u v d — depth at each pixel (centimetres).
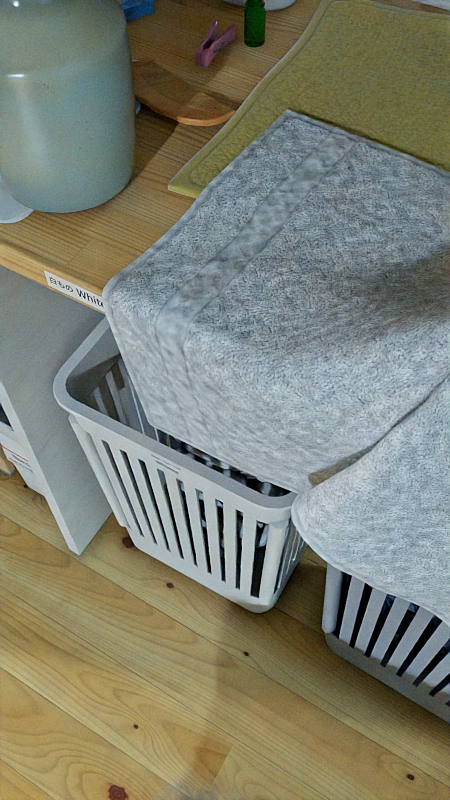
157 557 134.3
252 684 123.4
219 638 127.8
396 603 92.9
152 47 77.5
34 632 129.1
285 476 65.0
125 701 122.4
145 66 74.5
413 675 110.6
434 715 120.1
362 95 71.4
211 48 74.8
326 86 72.3
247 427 59.1
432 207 61.8
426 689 112.1
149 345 59.6
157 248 60.5
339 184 63.7
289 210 61.8
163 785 115.3
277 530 93.0
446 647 100.7
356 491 53.4
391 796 113.7
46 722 120.8
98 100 55.0
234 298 56.9
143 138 69.1
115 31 53.9
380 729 119.1
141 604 131.4
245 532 99.8
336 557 60.8
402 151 66.6
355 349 49.5
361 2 80.4
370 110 70.0
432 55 74.8
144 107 71.8
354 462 57.3
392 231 60.2
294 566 131.2
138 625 129.3
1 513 141.9
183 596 132.0
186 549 120.7
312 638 127.4
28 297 88.9
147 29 79.4
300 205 62.1
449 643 99.6
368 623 104.4
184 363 57.9
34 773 116.7
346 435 53.8
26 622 130.1
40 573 135.0
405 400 49.2
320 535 58.9
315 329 53.1
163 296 57.1
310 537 59.7
